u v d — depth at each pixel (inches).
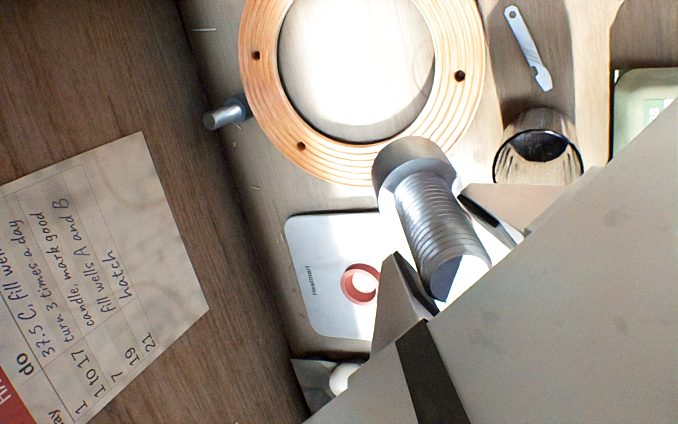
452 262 4.65
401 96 17.52
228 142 21.65
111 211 16.19
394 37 16.70
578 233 2.56
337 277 21.43
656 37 13.26
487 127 16.71
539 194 4.12
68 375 14.07
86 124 15.52
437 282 4.77
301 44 18.23
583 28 14.09
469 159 17.47
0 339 12.19
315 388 25.66
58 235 14.25
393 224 6.48
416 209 5.52
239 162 21.87
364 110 18.35
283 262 23.34
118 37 16.85
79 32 15.30
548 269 2.53
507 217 4.25
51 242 14.01
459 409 2.12
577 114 15.26
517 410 1.98
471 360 2.45
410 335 3.01
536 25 14.64
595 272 2.24
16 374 12.49
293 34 18.19
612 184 2.64
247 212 22.94
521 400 2.00
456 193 6.31
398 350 2.97
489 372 2.28
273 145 20.72
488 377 2.26
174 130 19.34
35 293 13.36
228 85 20.37
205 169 20.92
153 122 18.32
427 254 4.88
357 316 21.93
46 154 14.10
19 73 13.28
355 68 17.78
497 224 4.57
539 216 3.58
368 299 20.79
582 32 14.15
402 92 17.44
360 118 18.56
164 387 17.77
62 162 14.53
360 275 20.86
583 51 14.37
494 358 2.33
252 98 19.19
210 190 21.13
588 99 14.91
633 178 2.53
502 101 16.12
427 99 17.17
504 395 2.10
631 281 2.02
